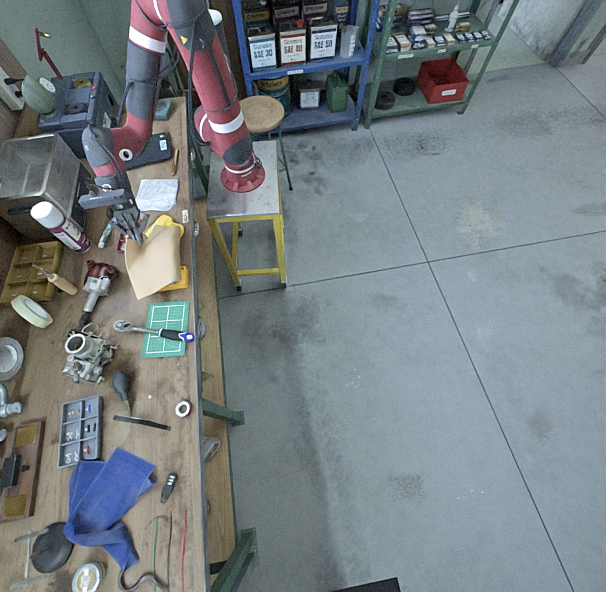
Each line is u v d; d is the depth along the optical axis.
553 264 2.011
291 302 1.954
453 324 1.854
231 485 1.353
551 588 1.318
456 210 2.233
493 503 1.457
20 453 0.807
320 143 2.593
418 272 2.019
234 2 1.756
